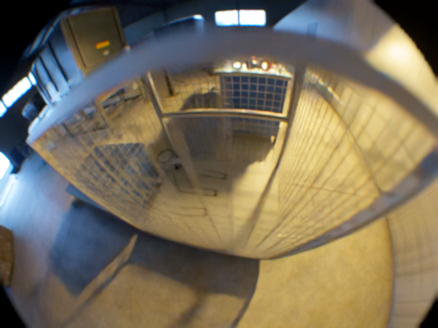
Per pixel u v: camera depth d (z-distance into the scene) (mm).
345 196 1169
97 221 1241
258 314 749
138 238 1129
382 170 1061
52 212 1363
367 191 1158
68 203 1429
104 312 709
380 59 592
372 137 1214
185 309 801
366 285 663
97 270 938
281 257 627
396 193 101
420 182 59
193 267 984
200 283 914
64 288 749
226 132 113
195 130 1900
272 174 146
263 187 1098
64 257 970
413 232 500
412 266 391
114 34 1140
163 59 56
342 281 757
